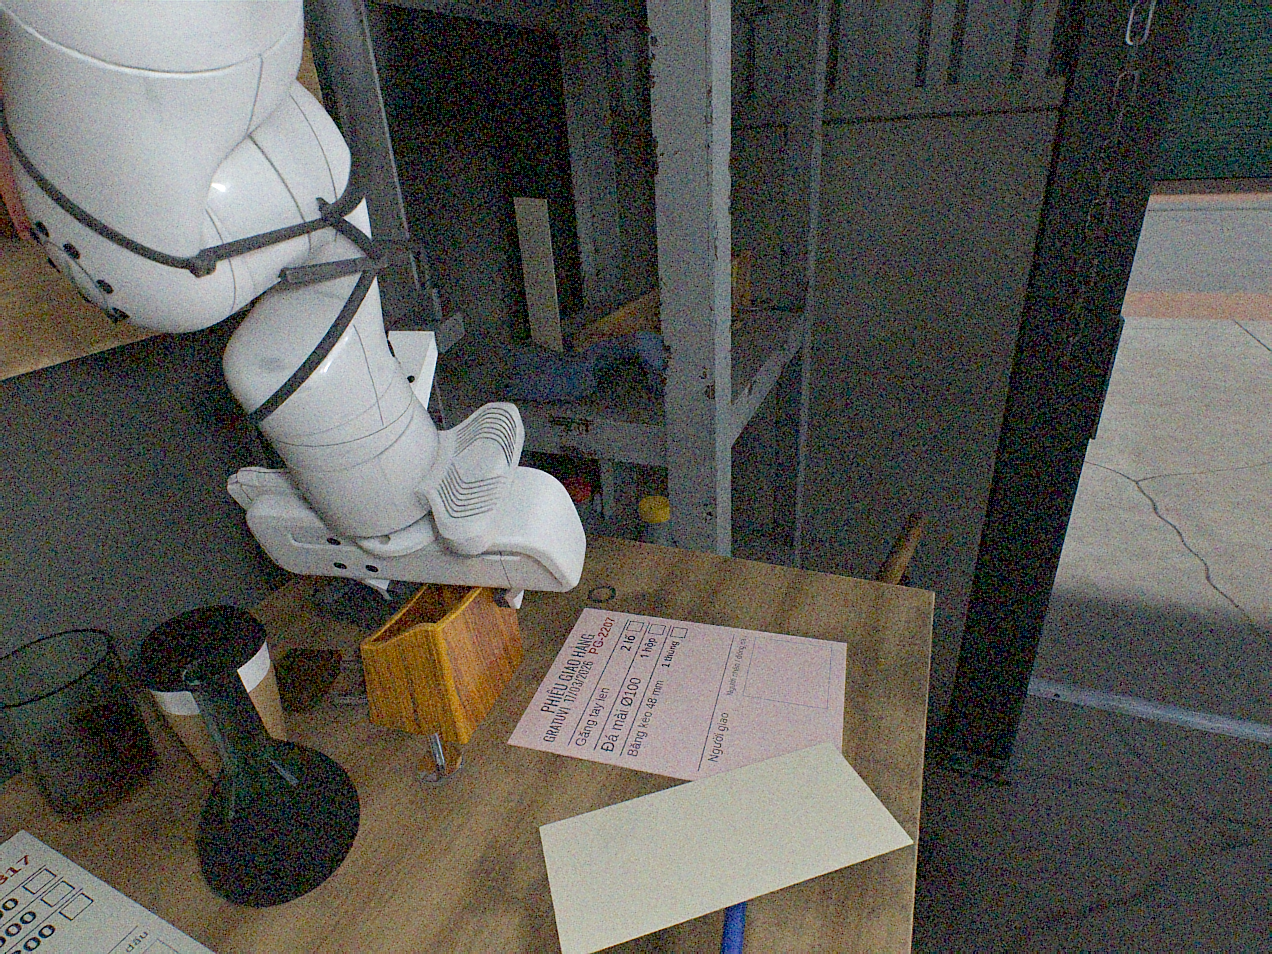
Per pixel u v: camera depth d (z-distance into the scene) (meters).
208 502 0.726
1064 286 0.972
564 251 1.108
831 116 0.987
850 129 0.989
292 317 0.300
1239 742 1.366
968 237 0.991
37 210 0.217
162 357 0.665
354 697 0.493
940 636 1.284
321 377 0.293
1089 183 0.912
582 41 1.012
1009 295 1.003
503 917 0.361
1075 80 0.873
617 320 0.866
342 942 0.354
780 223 1.079
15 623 0.581
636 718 0.474
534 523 0.386
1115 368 3.263
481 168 1.074
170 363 0.672
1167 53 0.830
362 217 0.273
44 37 0.160
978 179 0.956
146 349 0.650
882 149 0.984
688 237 0.578
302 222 0.254
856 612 0.563
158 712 0.509
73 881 0.392
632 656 0.530
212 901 0.378
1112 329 0.974
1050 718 1.447
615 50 1.154
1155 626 1.676
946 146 0.954
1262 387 2.953
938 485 1.163
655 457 0.690
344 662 0.526
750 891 0.350
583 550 0.441
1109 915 1.093
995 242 0.981
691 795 0.415
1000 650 1.250
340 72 0.129
